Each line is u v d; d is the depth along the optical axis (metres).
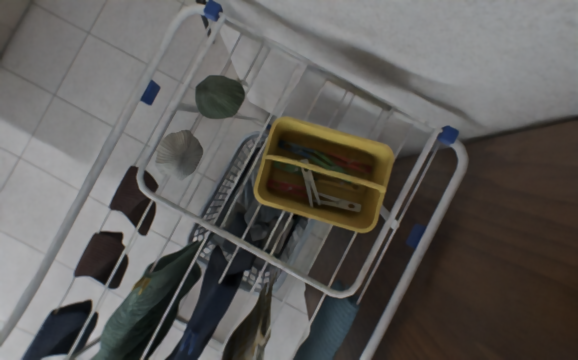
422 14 0.389
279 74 0.885
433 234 0.552
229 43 0.856
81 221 1.476
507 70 0.405
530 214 0.400
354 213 0.536
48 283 1.466
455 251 0.510
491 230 0.454
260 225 1.364
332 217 0.497
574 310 0.301
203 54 0.547
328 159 0.519
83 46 1.502
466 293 0.439
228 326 1.461
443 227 0.579
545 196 0.392
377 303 0.676
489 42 0.375
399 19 0.419
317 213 0.494
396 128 0.820
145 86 0.564
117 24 1.505
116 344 0.546
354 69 0.623
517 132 0.510
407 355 0.493
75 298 1.464
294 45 0.659
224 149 1.487
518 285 0.365
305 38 0.605
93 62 1.499
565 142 0.406
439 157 0.746
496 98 0.475
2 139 1.487
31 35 1.503
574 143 0.393
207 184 1.481
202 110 0.521
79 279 1.467
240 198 1.359
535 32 0.331
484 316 0.389
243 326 0.767
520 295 0.356
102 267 0.617
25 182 1.481
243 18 0.662
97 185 1.481
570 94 0.391
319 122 1.175
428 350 0.454
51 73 1.497
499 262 0.410
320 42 0.589
